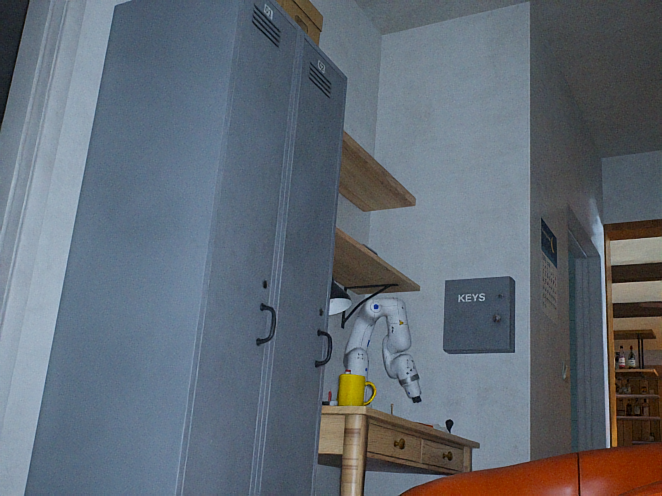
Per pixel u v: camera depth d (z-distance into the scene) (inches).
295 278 84.61
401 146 146.27
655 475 70.81
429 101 146.34
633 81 165.58
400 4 146.44
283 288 82.29
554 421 133.75
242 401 74.21
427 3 145.52
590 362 182.07
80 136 82.74
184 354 68.80
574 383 187.61
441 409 127.20
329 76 95.50
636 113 178.28
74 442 71.78
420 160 143.38
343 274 125.88
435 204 139.14
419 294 135.30
